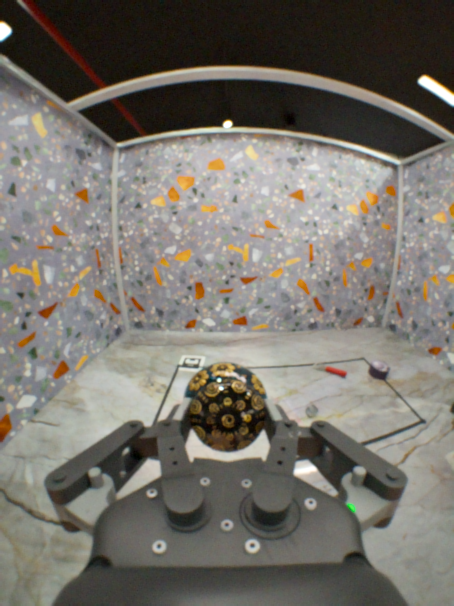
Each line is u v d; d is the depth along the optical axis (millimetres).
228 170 696
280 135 631
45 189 344
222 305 889
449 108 615
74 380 488
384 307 899
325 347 765
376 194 705
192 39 578
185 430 97
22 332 317
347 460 53
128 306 889
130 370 595
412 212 644
